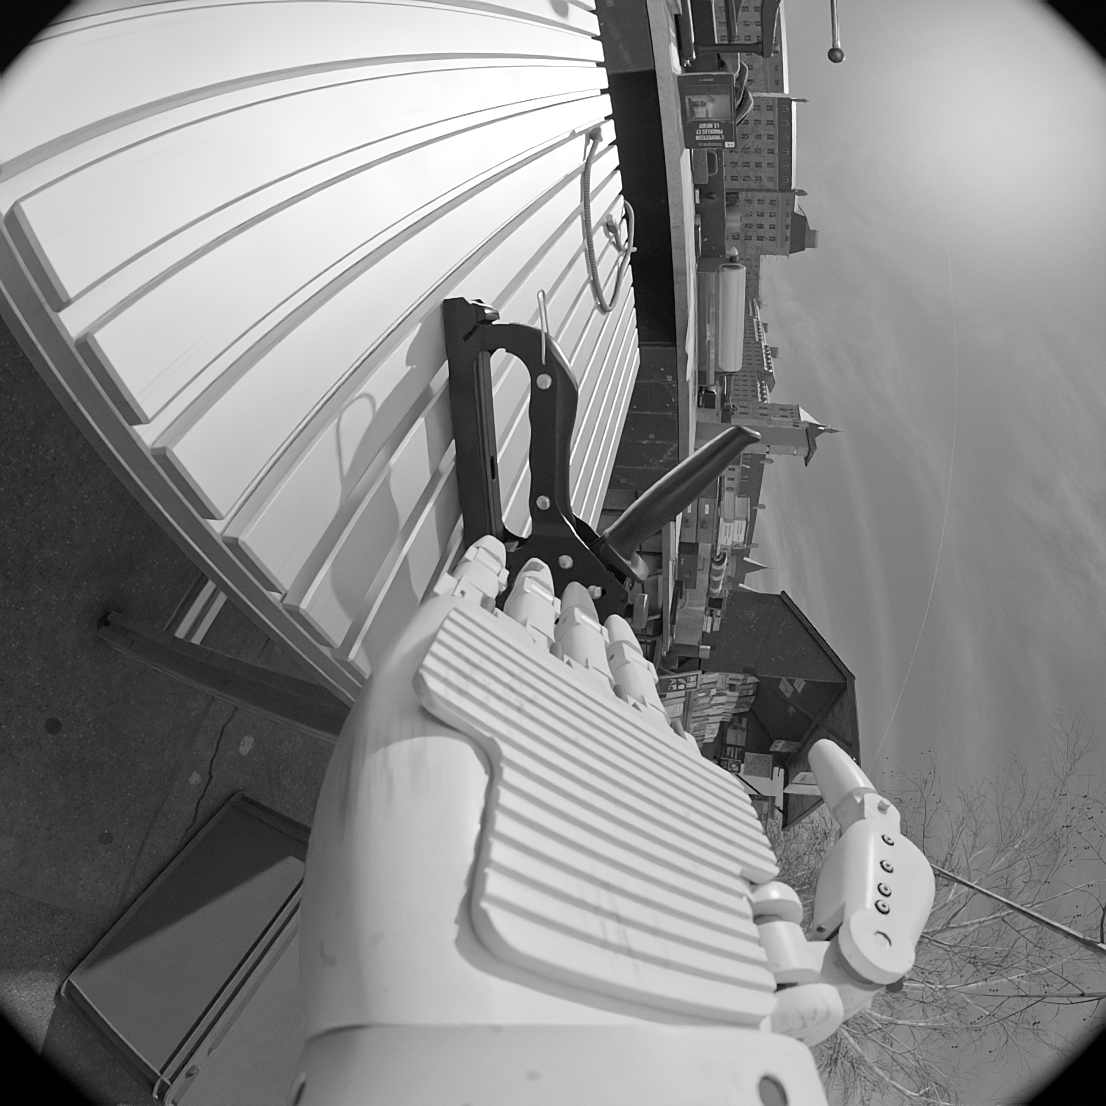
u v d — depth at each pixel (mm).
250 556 145
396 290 200
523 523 389
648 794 70
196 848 736
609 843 56
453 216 233
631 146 1189
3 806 403
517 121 285
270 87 119
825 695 3362
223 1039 423
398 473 220
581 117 420
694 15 848
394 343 209
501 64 270
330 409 180
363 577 202
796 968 54
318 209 146
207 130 95
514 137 285
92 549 590
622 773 72
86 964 448
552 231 377
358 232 169
